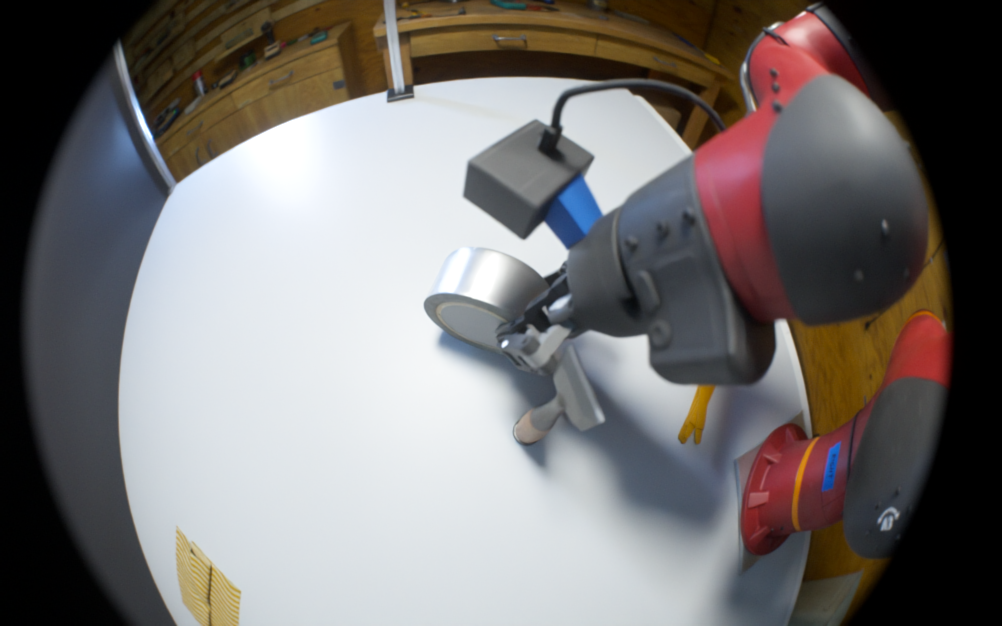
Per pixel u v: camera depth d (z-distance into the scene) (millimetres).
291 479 315
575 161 176
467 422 351
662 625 236
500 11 744
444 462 334
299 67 842
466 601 270
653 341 140
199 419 329
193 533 253
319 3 738
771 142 59
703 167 97
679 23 977
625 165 515
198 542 249
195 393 343
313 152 526
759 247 80
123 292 367
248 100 863
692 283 115
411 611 261
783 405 351
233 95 788
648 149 543
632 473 328
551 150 174
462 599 271
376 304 401
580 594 272
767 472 293
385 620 252
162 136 700
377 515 308
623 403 360
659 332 137
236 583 235
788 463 259
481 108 571
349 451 334
